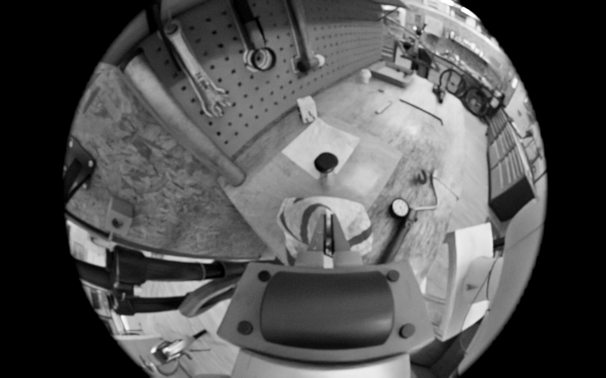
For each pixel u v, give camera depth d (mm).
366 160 336
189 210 374
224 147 350
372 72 511
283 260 272
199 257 525
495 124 731
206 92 210
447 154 299
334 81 520
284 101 403
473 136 1213
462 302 184
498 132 675
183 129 179
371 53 513
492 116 1052
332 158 235
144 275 80
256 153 410
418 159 312
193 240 445
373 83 502
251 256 962
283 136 421
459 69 1042
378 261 238
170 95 129
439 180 275
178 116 158
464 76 1058
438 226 233
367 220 247
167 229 324
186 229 395
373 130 376
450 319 173
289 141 407
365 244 247
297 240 258
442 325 191
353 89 490
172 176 277
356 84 508
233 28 149
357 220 257
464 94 1307
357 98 456
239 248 763
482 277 149
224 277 238
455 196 247
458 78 1232
